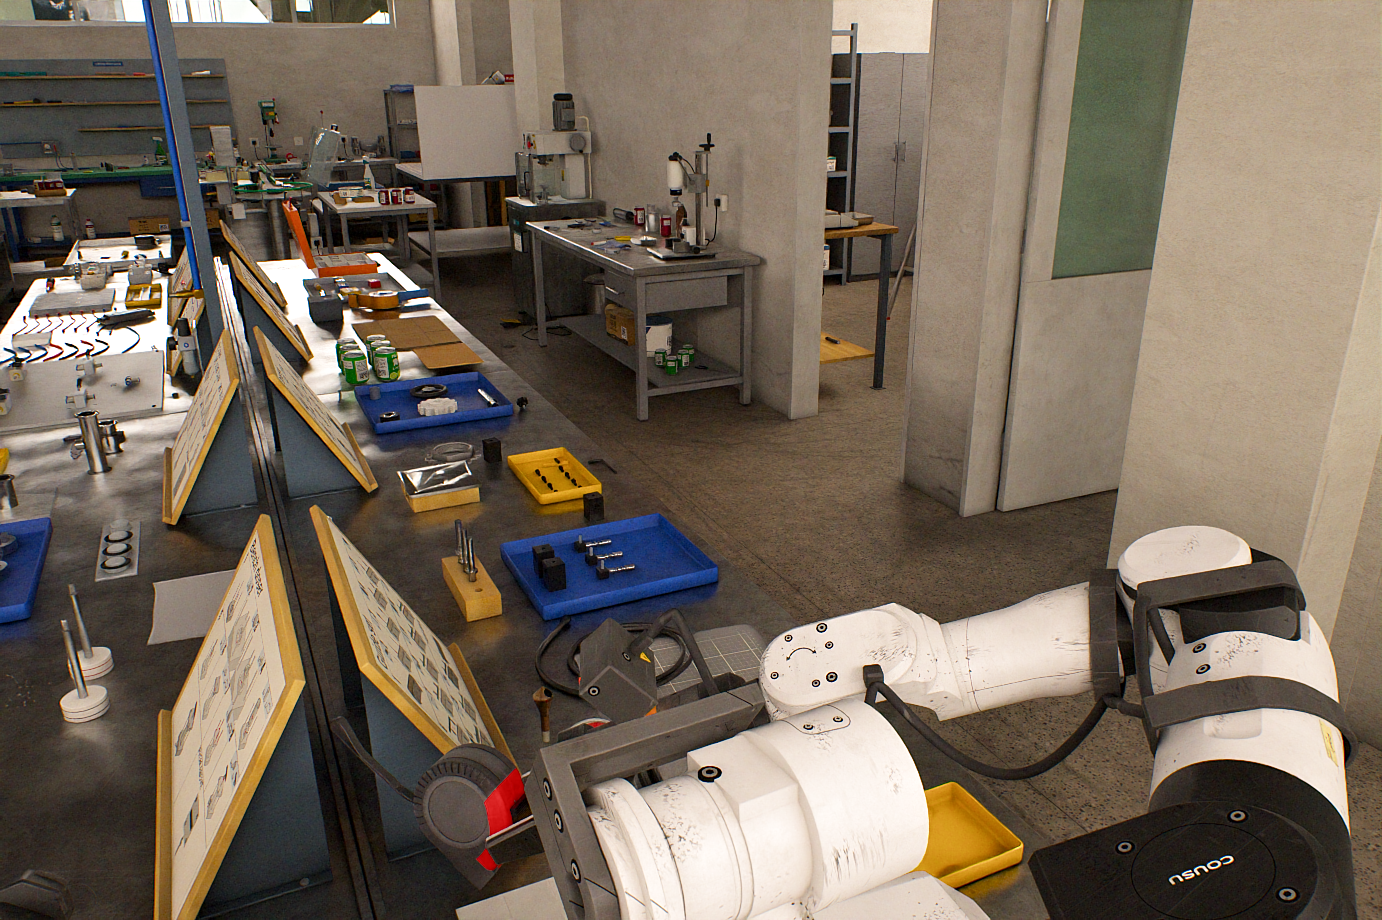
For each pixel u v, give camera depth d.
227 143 7.919
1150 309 2.935
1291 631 0.587
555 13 7.469
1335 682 0.589
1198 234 2.755
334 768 1.308
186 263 4.098
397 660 1.197
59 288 4.408
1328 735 0.532
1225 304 2.715
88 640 1.580
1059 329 4.000
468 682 1.517
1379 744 2.745
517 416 2.747
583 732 0.785
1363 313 2.417
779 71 4.919
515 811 0.749
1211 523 2.865
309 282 4.418
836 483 4.533
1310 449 2.565
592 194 7.494
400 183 9.797
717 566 1.850
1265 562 0.619
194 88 10.411
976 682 0.703
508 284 8.737
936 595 3.572
